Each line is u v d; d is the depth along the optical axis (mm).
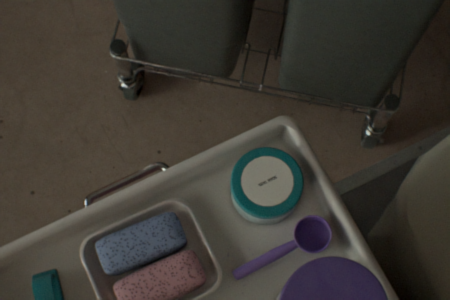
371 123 1282
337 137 1402
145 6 1076
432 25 1485
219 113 1416
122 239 674
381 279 663
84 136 1398
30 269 692
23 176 1370
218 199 717
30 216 1345
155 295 657
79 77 1438
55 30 1472
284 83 1265
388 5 922
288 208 673
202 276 666
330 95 1248
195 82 1437
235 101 1425
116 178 1371
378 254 1041
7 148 1388
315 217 686
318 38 1056
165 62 1268
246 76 1443
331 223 709
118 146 1392
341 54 1086
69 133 1399
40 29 1473
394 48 1038
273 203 674
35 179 1369
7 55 1453
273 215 671
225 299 685
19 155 1384
